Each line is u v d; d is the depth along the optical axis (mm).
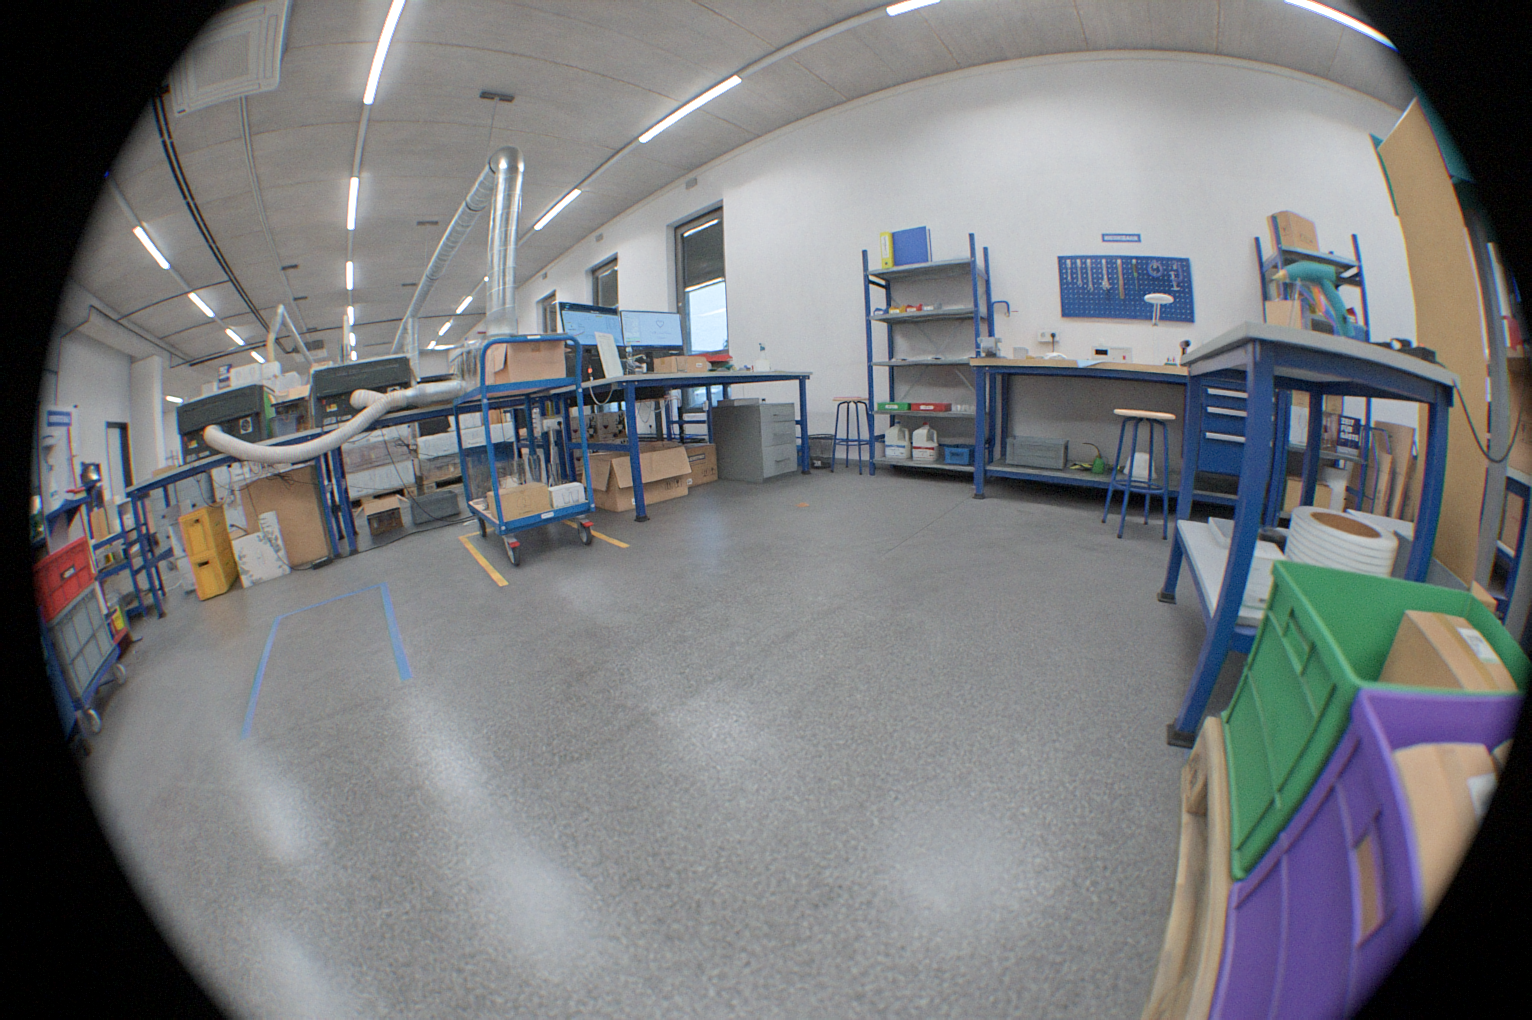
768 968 417
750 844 641
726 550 2097
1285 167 1242
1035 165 2527
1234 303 1930
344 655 1070
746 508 2832
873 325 3757
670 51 2318
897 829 653
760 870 588
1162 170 1941
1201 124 1572
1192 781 525
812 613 1468
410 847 502
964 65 2464
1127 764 677
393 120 1956
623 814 692
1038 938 397
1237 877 255
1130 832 524
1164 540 1835
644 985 374
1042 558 1778
